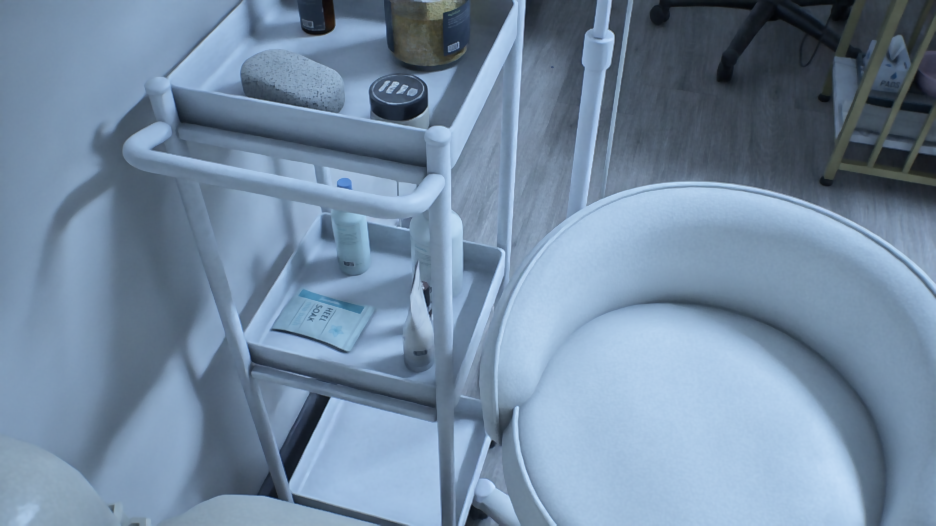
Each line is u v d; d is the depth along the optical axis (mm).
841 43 1896
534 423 726
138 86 695
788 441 701
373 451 1202
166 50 723
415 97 641
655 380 751
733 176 1801
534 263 762
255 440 1089
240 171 590
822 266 760
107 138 670
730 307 825
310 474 1175
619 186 1776
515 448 712
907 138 1694
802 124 1939
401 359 913
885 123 1653
